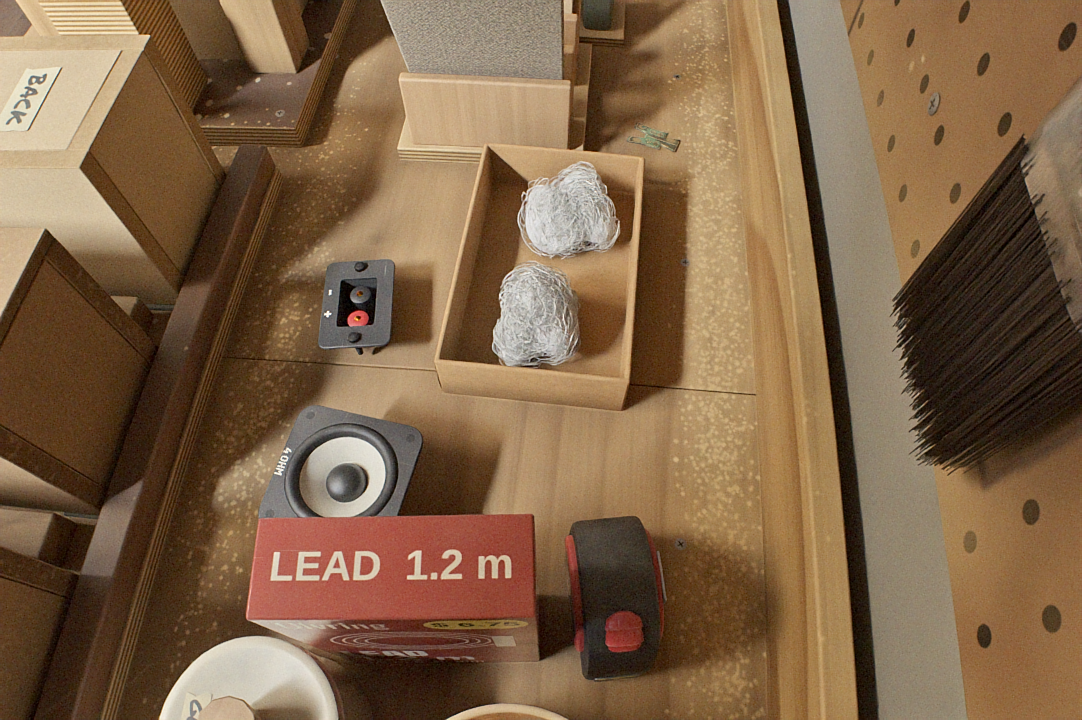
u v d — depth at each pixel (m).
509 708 0.227
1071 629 0.132
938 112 0.199
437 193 0.444
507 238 0.425
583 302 0.405
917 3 0.213
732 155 0.463
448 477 0.362
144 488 0.324
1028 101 0.155
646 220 0.437
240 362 0.389
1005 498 0.158
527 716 0.237
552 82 0.397
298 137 0.453
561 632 0.330
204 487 0.357
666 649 0.327
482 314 0.401
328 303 0.380
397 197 0.442
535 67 0.389
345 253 0.423
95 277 0.365
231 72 0.470
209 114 0.451
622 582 0.273
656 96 0.487
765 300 0.375
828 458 0.293
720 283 0.417
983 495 0.167
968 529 0.172
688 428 0.376
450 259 0.421
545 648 0.327
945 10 0.195
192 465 0.362
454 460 0.366
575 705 0.316
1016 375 0.128
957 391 0.142
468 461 0.366
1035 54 0.152
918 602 0.240
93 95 0.307
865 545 0.289
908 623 0.246
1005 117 0.164
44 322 0.277
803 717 0.267
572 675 0.321
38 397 0.278
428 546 0.211
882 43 0.240
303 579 0.206
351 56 0.504
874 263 0.298
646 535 0.290
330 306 0.379
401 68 0.498
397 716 0.312
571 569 0.282
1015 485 0.154
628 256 0.420
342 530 0.212
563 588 0.339
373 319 0.400
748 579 0.341
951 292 0.151
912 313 0.167
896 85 0.228
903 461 0.261
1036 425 0.148
